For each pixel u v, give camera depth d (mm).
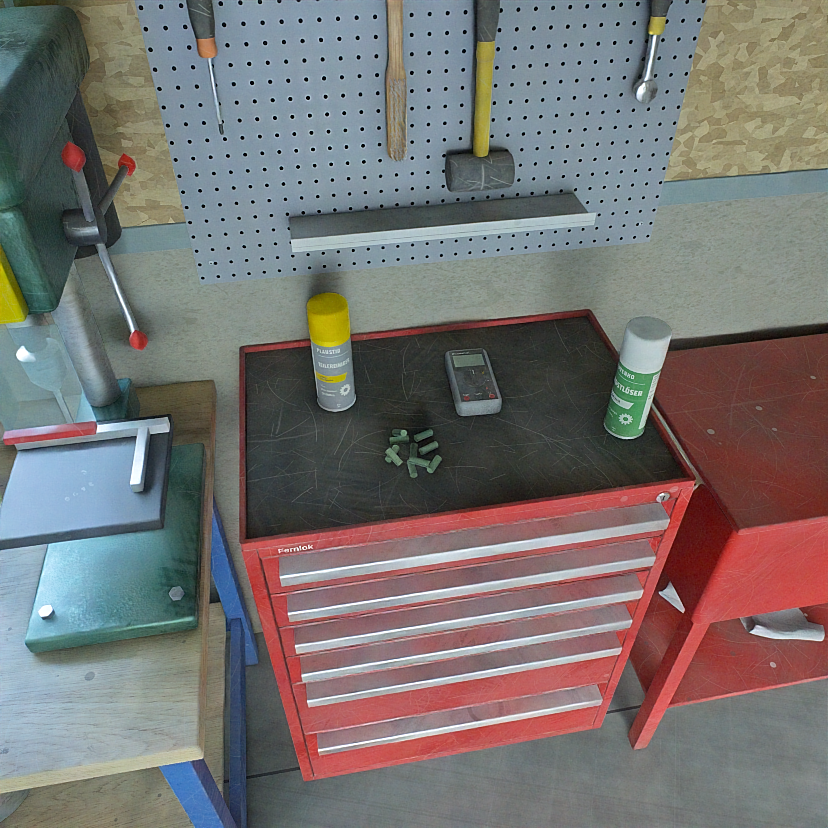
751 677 1648
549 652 1329
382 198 1166
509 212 1170
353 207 1167
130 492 912
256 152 1081
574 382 1269
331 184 1135
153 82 992
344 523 1039
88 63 900
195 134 1048
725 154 1247
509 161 1108
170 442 991
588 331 1380
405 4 982
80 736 874
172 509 1098
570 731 1640
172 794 1438
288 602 1087
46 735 875
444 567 1122
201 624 987
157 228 1151
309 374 1288
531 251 1282
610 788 1675
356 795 1666
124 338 1283
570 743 1752
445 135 1114
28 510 891
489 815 1633
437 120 1096
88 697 910
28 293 707
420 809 1643
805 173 1293
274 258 1203
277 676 1253
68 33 828
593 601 1204
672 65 1102
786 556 1225
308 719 1379
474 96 1082
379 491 1084
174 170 1077
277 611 1123
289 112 1051
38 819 1403
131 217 1138
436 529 1055
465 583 1111
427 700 1413
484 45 1003
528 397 1240
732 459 1251
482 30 990
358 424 1192
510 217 1157
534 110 1112
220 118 1011
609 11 1034
